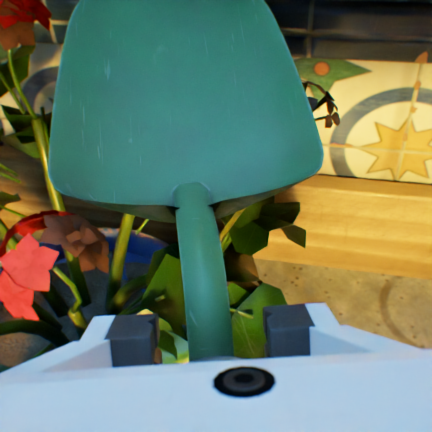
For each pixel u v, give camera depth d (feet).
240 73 0.593
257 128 0.560
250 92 0.580
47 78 1.599
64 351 0.358
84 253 0.748
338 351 0.355
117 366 0.383
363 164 1.575
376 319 1.646
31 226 0.815
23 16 0.927
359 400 0.225
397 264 1.715
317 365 0.255
